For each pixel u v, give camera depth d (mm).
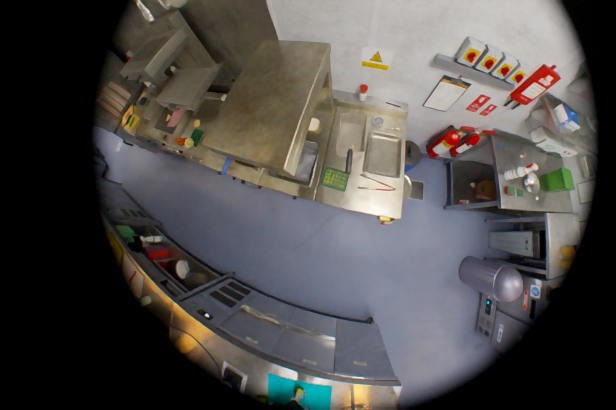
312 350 737
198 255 1445
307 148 1187
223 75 1291
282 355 628
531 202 896
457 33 612
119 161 1872
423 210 1743
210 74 975
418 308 1296
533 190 902
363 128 1157
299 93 588
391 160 1060
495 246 1390
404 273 1468
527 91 662
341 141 1114
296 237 1626
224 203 1738
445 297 1320
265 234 1623
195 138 1117
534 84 601
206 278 1179
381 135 1118
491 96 861
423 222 1687
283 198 1796
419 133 1536
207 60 978
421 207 1757
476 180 1676
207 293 902
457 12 529
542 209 860
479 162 1790
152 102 1288
